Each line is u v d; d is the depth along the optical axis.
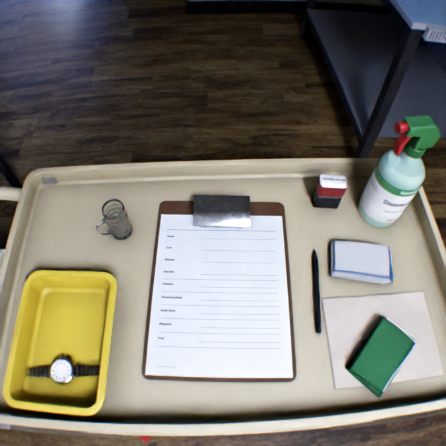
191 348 0.547
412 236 0.652
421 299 0.585
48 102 2.097
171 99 2.085
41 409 0.462
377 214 0.631
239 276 0.609
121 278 0.611
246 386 0.522
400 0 1.160
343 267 0.598
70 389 0.512
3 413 0.475
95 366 0.525
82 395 0.508
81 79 2.204
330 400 0.509
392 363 0.512
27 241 0.646
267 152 1.870
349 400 0.508
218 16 2.588
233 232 0.652
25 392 0.503
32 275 0.568
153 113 2.024
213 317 0.573
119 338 0.558
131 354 0.545
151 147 1.889
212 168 0.701
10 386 0.478
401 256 0.631
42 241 0.646
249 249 0.635
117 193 0.701
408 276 0.610
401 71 1.260
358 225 0.664
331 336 0.557
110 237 0.651
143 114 2.021
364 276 0.595
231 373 0.528
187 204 0.684
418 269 0.617
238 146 1.891
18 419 0.456
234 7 2.580
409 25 1.102
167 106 2.053
